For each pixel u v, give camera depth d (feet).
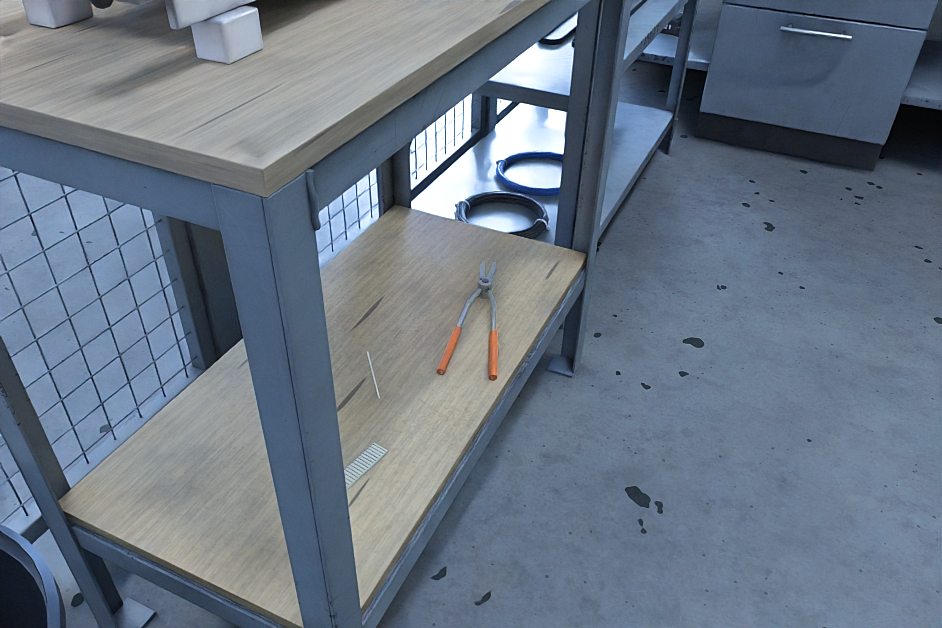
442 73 1.892
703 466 4.096
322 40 1.916
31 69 1.713
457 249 4.258
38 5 1.919
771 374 4.707
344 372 3.418
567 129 4.214
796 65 6.605
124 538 2.693
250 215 1.425
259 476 2.930
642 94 8.407
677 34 7.736
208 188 1.453
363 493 2.874
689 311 5.212
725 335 5.008
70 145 1.562
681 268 5.637
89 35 1.910
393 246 4.270
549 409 4.421
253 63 1.773
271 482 2.908
